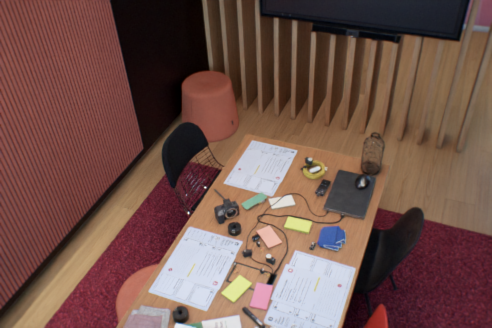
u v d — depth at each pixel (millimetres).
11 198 2780
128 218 3680
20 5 2550
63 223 3253
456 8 3351
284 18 3892
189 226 2573
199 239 2501
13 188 2777
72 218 3329
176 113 4365
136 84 3684
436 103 4603
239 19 4093
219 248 2450
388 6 3523
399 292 3057
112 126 3529
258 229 2533
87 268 3344
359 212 2559
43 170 2976
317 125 4438
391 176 3881
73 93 3064
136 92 3708
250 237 2495
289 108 4664
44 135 2911
